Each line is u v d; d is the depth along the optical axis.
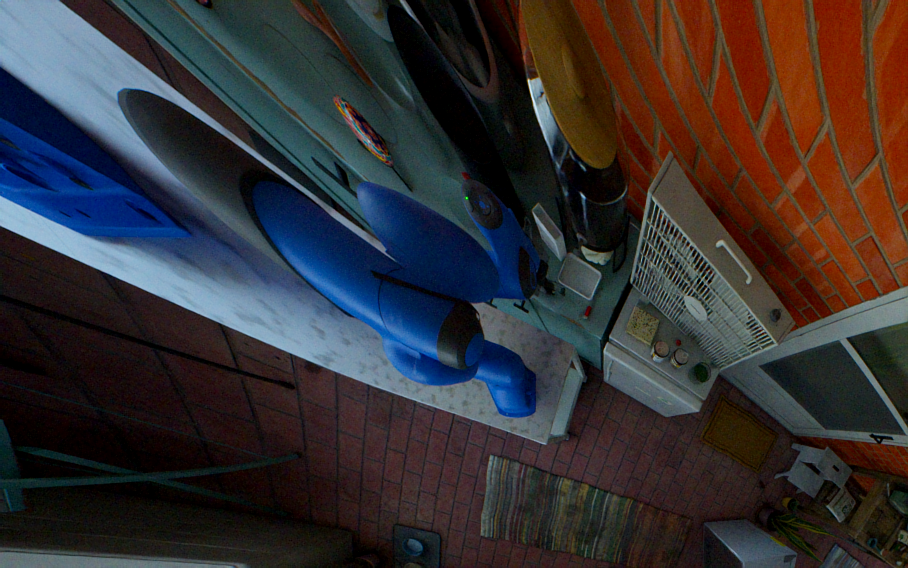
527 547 1.884
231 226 0.267
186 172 0.250
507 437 1.523
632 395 1.605
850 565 3.674
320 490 1.196
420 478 1.396
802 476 2.326
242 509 1.131
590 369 1.541
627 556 2.255
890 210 0.451
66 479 0.815
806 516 2.901
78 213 0.520
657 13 0.408
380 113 0.536
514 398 0.833
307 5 0.503
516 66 0.560
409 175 0.564
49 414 0.953
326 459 1.157
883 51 0.336
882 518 2.149
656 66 0.440
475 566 1.776
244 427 1.035
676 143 0.509
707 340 1.049
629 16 0.423
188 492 1.026
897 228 0.475
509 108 0.542
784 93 0.391
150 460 1.020
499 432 1.489
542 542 1.907
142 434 0.994
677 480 2.134
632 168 0.598
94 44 0.492
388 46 0.524
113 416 0.970
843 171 0.433
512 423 0.925
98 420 0.970
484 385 0.828
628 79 0.470
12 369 0.917
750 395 1.990
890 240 0.504
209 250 0.548
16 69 0.491
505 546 1.812
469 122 0.518
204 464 1.050
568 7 0.392
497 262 0.488
